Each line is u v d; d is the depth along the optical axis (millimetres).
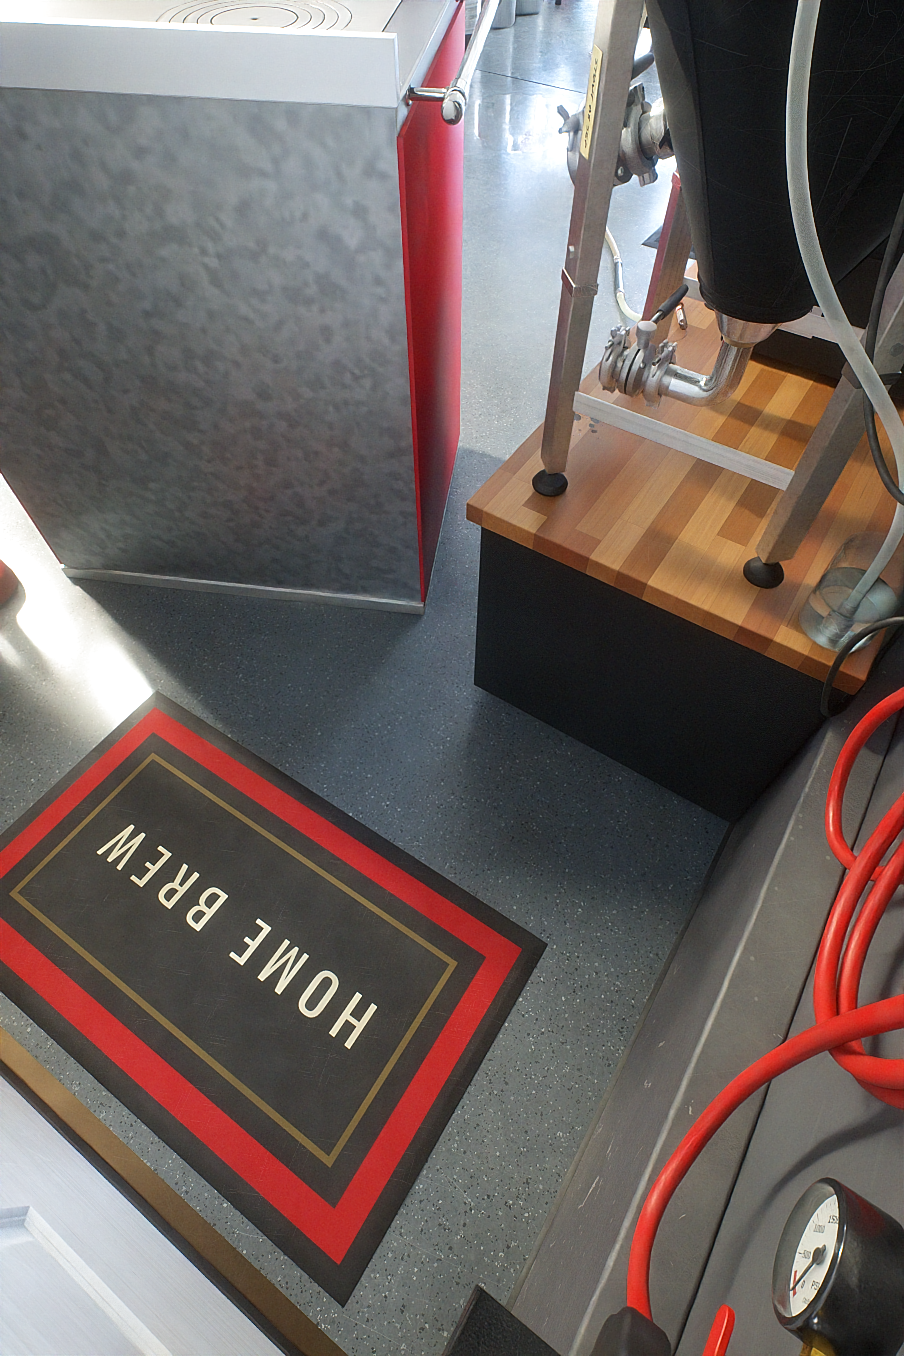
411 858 1154
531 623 1074
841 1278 231
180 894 1115
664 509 936
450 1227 887
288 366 1024
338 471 1173
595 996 1039
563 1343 566
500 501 945
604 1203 679
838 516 929
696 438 778
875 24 464
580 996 1039
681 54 571
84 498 1308
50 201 879
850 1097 491
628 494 953
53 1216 694
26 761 1256
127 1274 695
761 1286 472
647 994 1041
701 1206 590
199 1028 1007
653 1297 557
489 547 1002
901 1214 374
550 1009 1029
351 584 1408
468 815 1200
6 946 1072
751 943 709
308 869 1138
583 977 1054
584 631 1016
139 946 1071
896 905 585
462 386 1895
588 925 1097
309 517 1270
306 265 901
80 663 1378
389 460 1140
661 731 1083
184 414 1120
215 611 1452
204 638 1413
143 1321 637
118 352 1043
